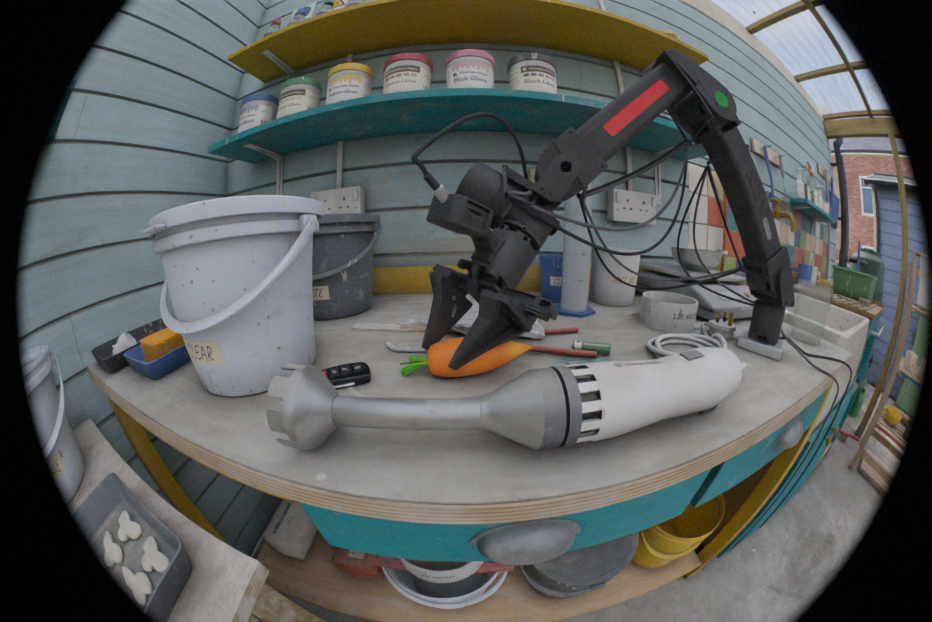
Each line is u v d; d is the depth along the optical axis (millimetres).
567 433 149
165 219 125
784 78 454
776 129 561
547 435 146
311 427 145
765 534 332
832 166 548
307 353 278
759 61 461
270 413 133
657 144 553
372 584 438
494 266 265
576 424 146
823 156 547
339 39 449
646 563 414
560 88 590
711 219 675
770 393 171
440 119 533
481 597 356
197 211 139
